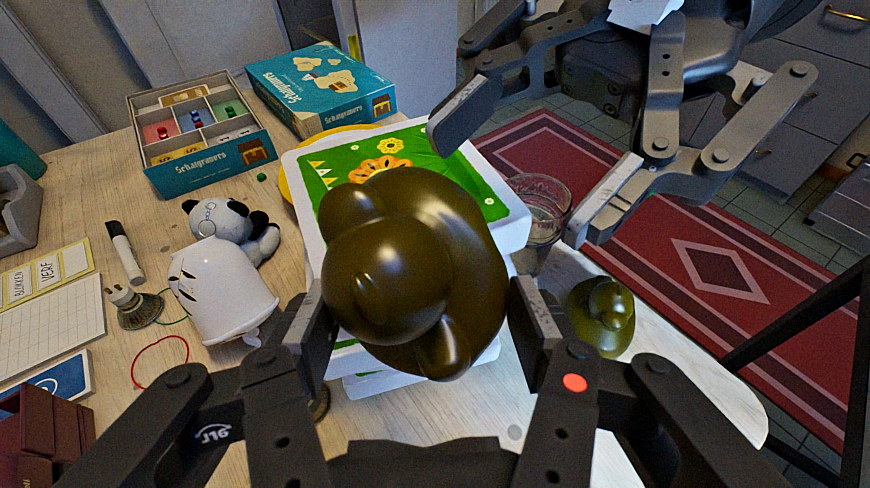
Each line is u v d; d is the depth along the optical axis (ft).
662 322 1.394
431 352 0.446
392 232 0.349
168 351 1.339
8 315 1.418
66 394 1.212
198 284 1.150
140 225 1.755
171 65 4.745
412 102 4.447
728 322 4.017
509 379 1.262
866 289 1.547
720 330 3.956
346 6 3.250
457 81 7.698
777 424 3.353
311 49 2.585
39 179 1.993
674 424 0.252
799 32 4.197
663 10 0.466
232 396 0.287
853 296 1.738
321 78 2.294
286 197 1.641
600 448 1.121
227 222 1.348
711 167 0.406
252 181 1.956
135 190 1.922
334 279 0.342
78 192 1.917
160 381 0.279
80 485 0.208
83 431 1.109
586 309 1.276
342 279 0.336
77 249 1.653
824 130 4.416
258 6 5.210
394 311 0.334
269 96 2.281
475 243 0.459
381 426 1.169
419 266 0.342
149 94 2.219
